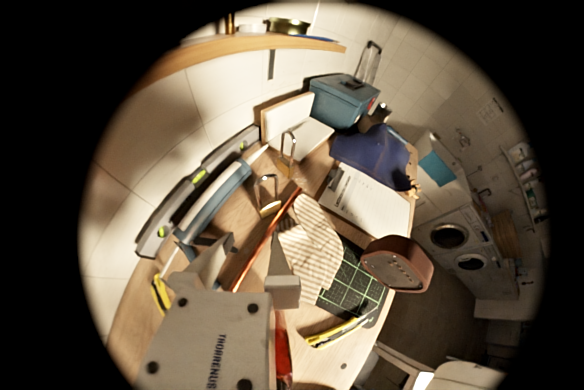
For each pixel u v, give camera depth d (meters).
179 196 0.219
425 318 1.333
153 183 0.173
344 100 0.346
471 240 1.021
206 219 0.244
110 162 0.076
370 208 0.388
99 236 0.091
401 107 0.919
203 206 0.232
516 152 0.412
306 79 0.356
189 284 0.075
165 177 0.194
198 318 0.055
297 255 0.301
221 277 0.250
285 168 0.324
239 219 0.292
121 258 0.148
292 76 0.297
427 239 1.438
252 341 0.053
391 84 0.782
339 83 0.354
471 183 1.031
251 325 0.060
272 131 0.331
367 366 0.746
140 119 0.087
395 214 0.410
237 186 0.290
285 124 0.357
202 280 0.090
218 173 0.298
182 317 0.052
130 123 0.076
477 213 0.808
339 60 0.381
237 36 0.058
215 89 0.164
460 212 0.912
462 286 1.708
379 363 1.058
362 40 0.333
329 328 0.275
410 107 0.872
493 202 0.956
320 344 0.254
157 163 0.160
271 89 0.284
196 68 0.102
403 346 1.166
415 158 0.592
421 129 0.984
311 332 0.263
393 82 0.757
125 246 0.153
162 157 0.164
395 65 0.619
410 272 0.220
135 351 0.128
